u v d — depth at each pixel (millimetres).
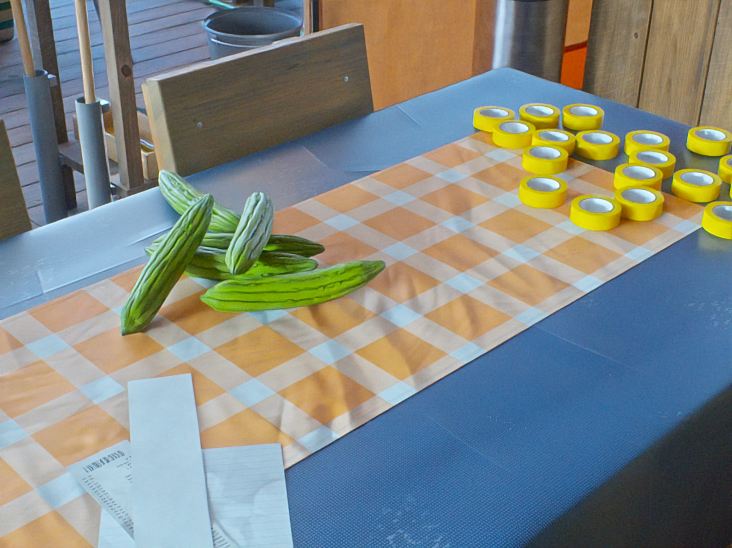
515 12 2943
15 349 1066
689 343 1085
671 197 1375
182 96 1473
